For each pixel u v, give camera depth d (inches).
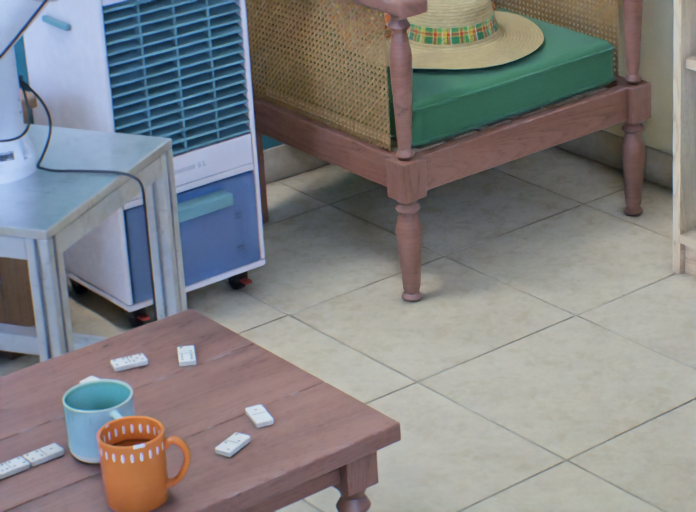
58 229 123.17
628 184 174.30
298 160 185.84
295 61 164.44
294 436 106.13
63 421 108.27
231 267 160.93
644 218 174.89
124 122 150.29
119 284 154.87
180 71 152.81
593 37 170.33
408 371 149.60
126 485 98.59
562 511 131.02
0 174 128.75
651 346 152.40
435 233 173.00
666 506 131.28
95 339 143.37
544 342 153.44
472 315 158.08
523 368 149.60
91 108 150.57
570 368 149.42
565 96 166.94
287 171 185.33
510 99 163.07
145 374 113.06
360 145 159.80
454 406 144.46
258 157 173.59
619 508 131.19
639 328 155.25
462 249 169.93
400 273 165.89
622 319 156.77
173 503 100.20
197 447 105.31
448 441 139.83
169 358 114.81
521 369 149.46
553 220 174.98
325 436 106.05
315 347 153.64
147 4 149.35
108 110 148.82
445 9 164.07
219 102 155.92
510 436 140.26
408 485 134.52
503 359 151.01
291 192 182.34
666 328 155.13
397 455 138.22
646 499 132.14
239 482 101.92
